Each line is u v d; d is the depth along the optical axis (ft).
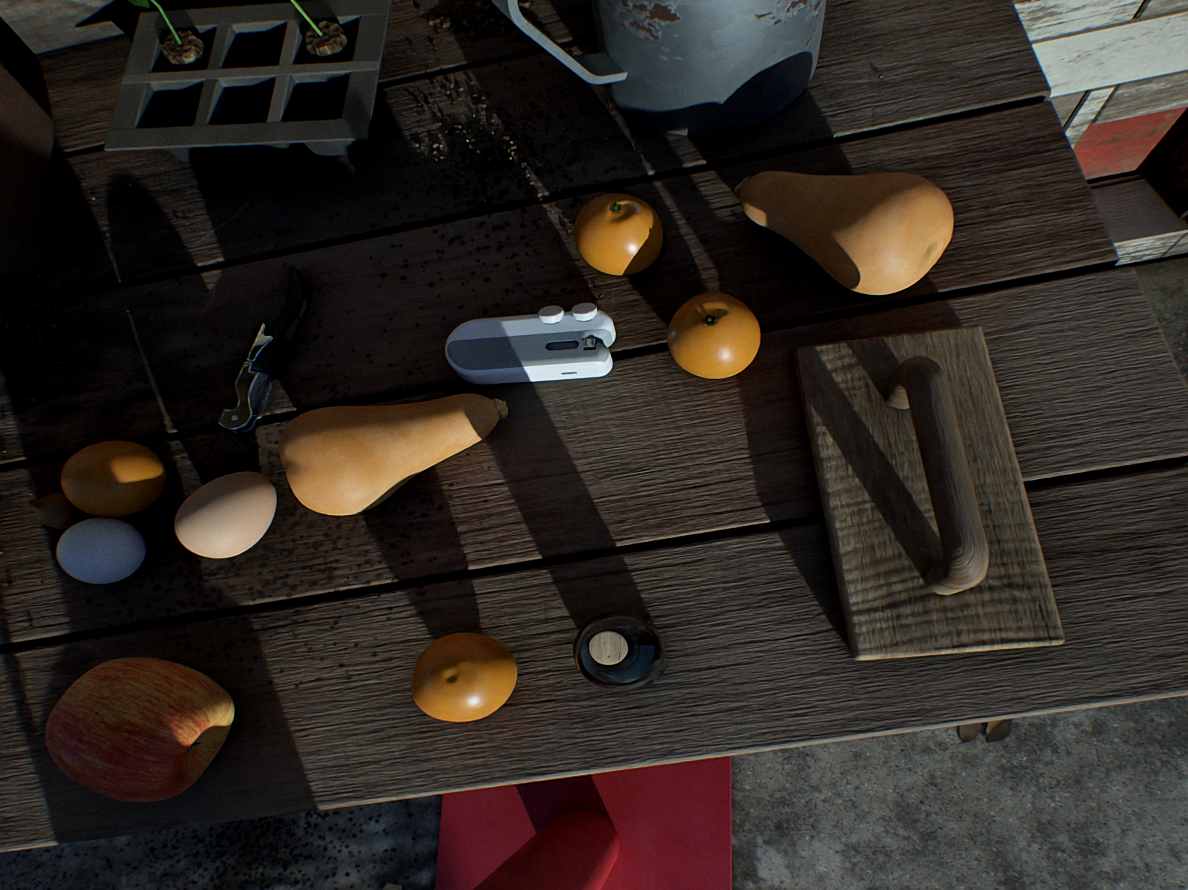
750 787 3.933
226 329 1.713
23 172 1.775
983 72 1.627
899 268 1.380
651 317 1.585
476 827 4.019
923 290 1.522
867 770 3.881
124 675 1.311
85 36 1.964
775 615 1.401
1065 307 1.474
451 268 1.677
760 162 1.643
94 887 4.241
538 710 1.413
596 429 1.537
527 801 4.019
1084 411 1.420
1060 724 3.820
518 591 1.475
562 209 1.678
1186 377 4.168
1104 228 1.506
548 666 1.431
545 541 1.492
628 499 1.491
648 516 1.477
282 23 1.751
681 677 1.395
